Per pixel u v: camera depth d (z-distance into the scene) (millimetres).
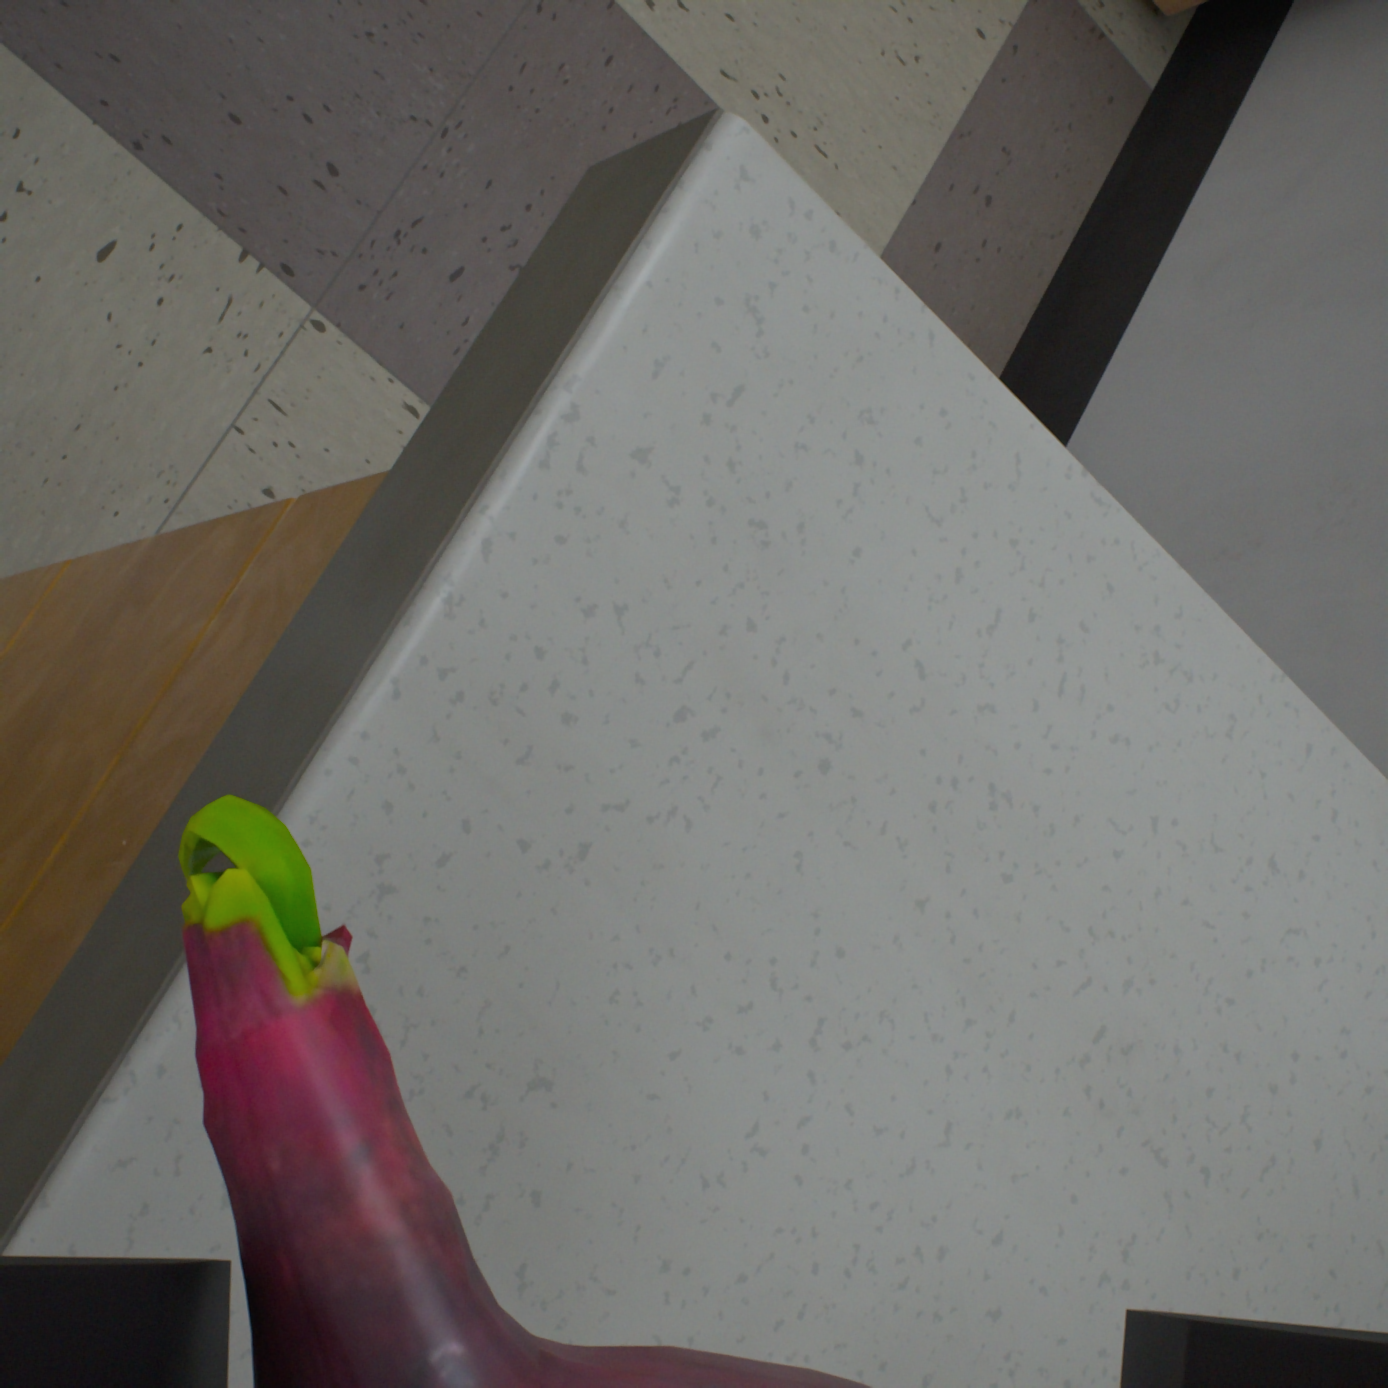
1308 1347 95
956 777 305
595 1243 268
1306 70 1506
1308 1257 346
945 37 1515
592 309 276
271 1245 118
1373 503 1160
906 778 300
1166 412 1367
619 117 1352
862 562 297
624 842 273
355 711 253
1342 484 1190
